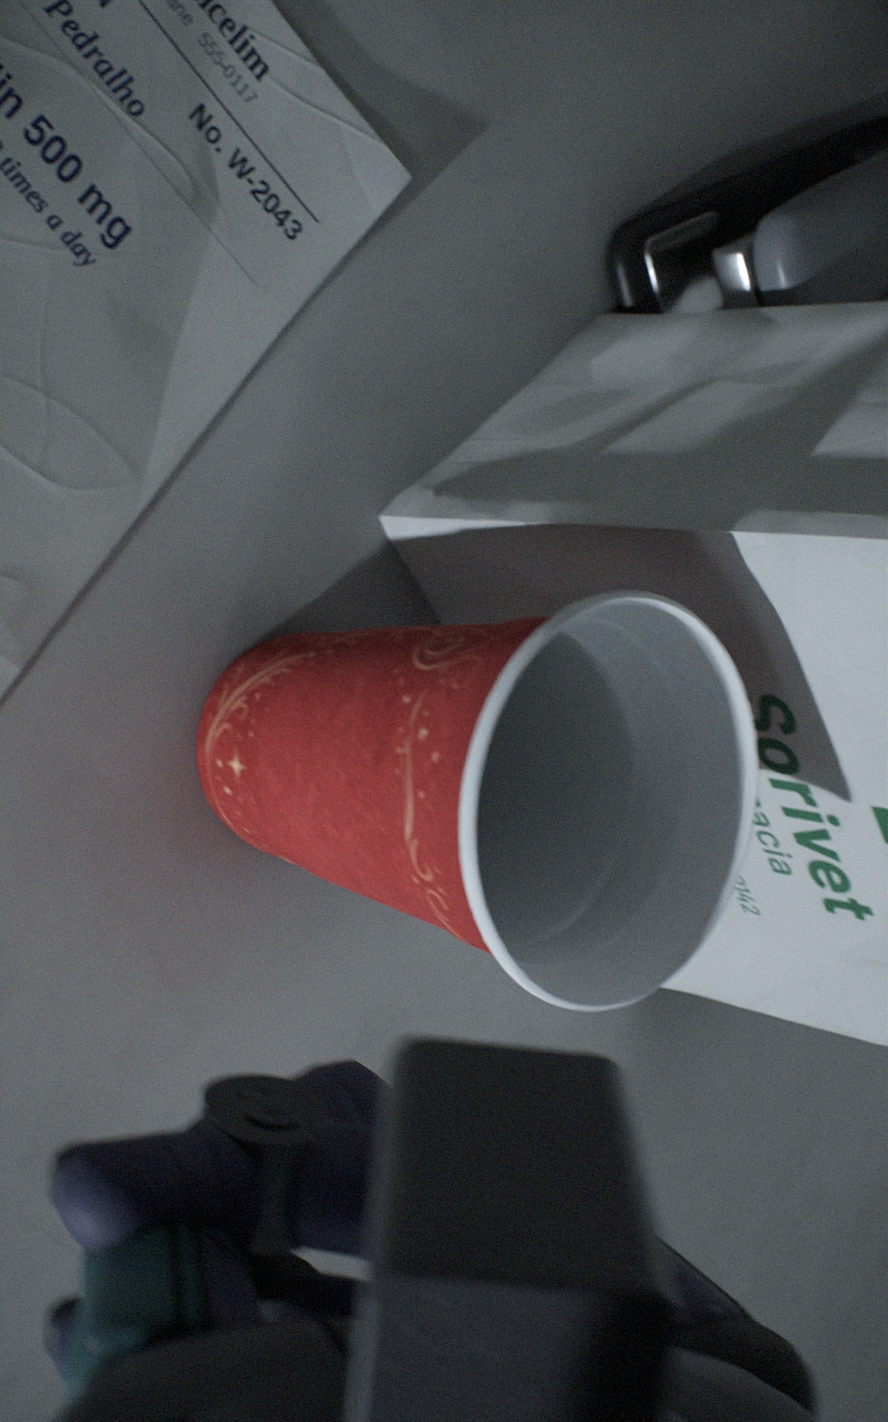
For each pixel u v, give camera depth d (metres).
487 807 0.404
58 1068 0.384
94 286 0.369
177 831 0.400
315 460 0.415
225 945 0.412
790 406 0.390
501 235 0.447
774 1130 0.567
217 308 0.391
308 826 0.365
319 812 0.359
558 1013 0.491
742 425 0.393
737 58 0.501
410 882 0.342
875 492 0.344
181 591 0.394
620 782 0.381
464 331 0.442
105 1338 0.125
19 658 0.367
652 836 0.375
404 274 0.427
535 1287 0.077
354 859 0.356
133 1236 0.140
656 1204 0.530
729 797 0.366
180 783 0.399
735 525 0.353
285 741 0.368
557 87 0.454
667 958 0.355
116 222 0.371
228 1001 0.414
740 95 0.504
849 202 0.450
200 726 0.399
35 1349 0.386
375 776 0.342
